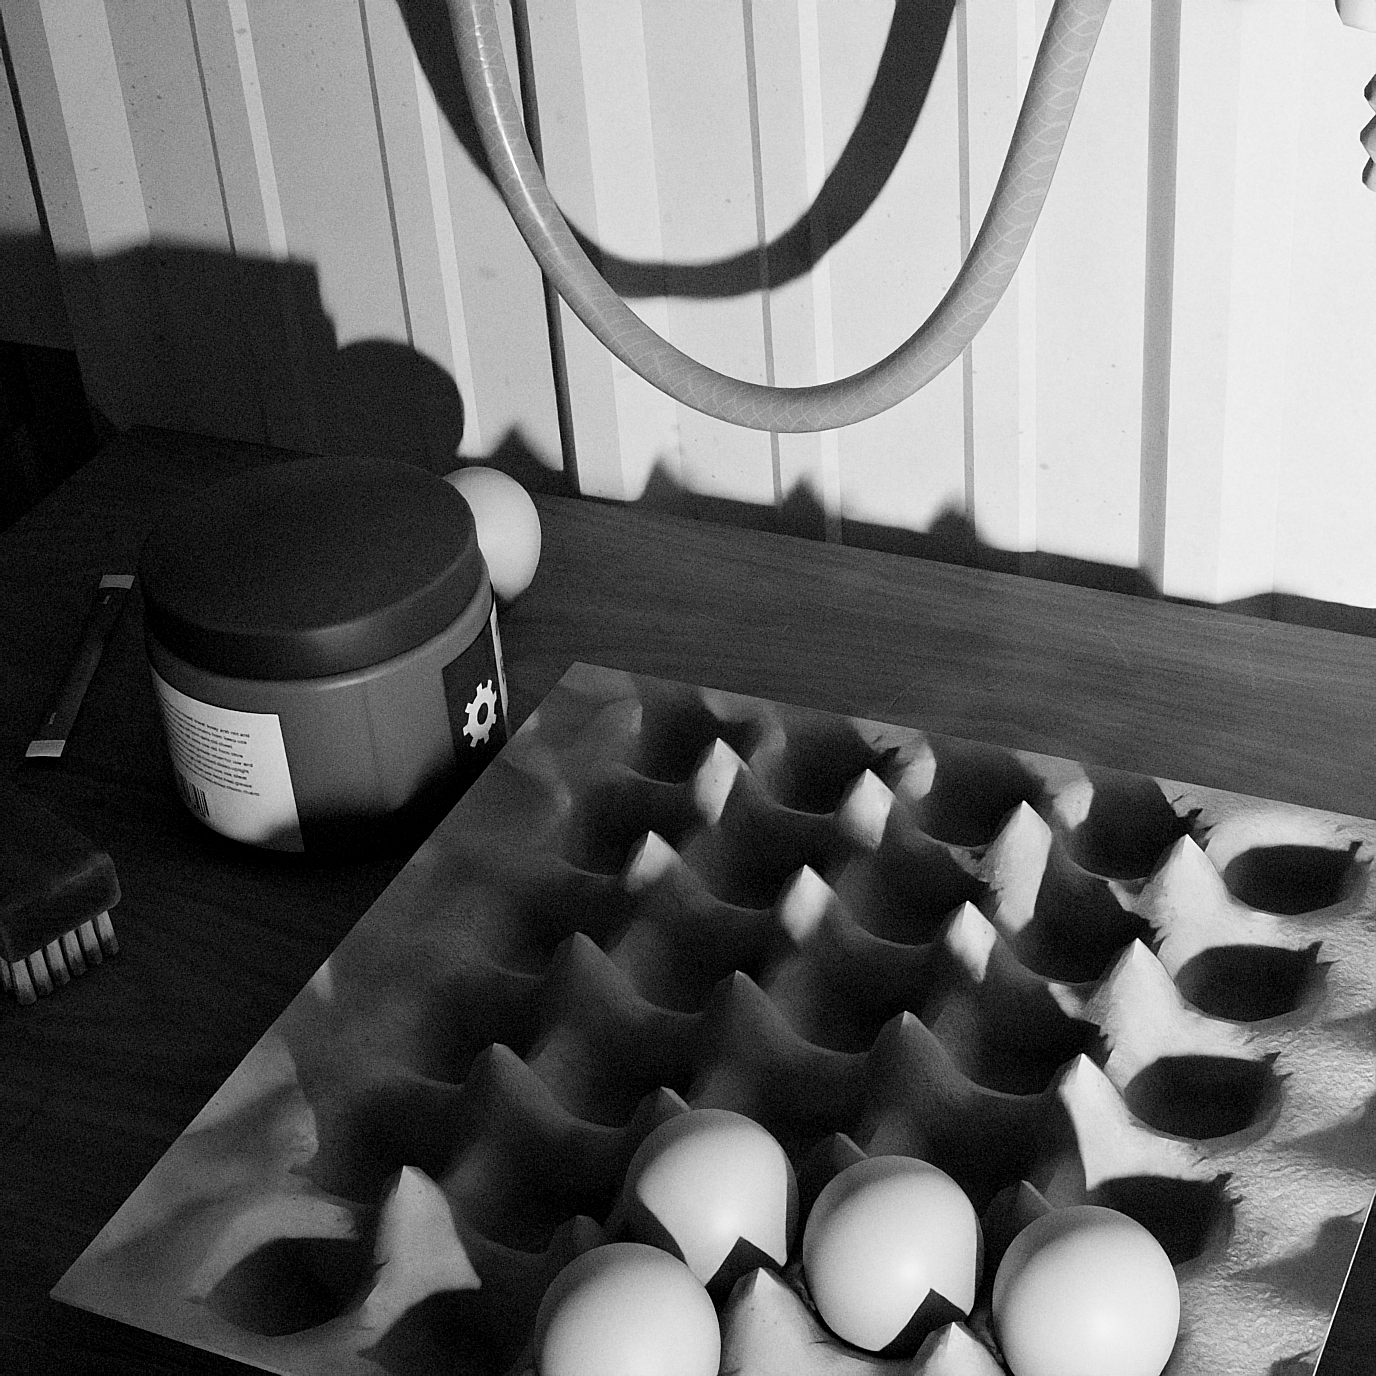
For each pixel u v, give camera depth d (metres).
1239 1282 0.641
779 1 0.887
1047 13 0.853
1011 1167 0.695
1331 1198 0.661
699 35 0.911
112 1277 0.668
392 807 0.828
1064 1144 0.681
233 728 0.810
